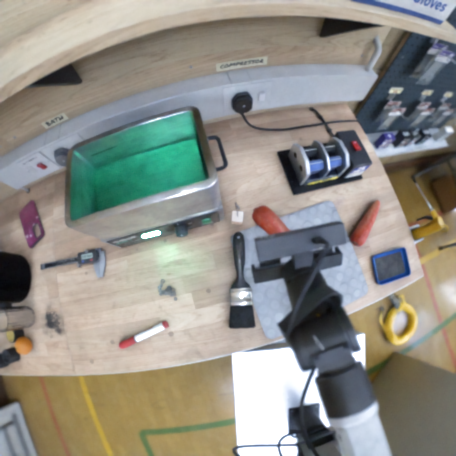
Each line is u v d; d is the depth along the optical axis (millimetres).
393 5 172
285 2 164
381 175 538
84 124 381
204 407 1093
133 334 436
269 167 538
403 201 1438
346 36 350
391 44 385
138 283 466
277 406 451
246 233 491
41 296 450
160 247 487
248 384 469
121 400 1085
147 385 1123
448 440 442
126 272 472
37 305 443
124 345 412
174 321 446
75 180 324
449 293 1244
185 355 426
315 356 186
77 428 994
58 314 440
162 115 337
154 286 465
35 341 416
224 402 1104
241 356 489
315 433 339
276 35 341
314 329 206
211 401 1105
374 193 523
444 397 607
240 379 473
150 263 478
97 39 154
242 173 533
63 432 971
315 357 186
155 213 337
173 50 329
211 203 366
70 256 479
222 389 1128
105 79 336
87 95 353
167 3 164
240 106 446
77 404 1051
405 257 469
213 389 1127
